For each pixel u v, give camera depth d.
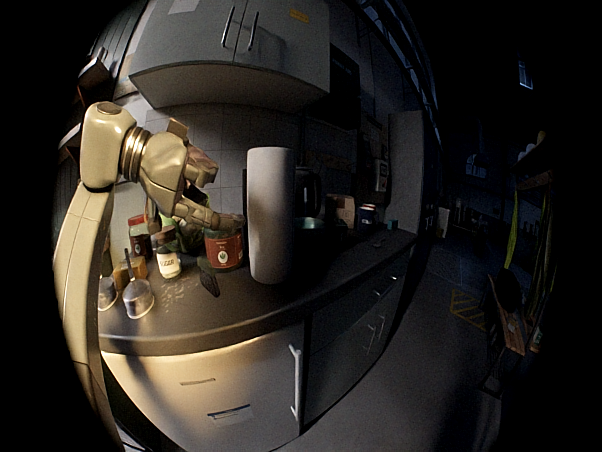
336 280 0.343
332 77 0.732
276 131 0.759
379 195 1.429
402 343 1.063
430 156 1.287
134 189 0.380
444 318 1.156
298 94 0.576
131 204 0.378
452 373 0.575
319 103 0.774
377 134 1.259
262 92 0.545
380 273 0.521
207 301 0.236
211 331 0.183
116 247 0.325
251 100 0.602
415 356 0.897
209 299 0.242
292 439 0.475
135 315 0.126
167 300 0.201
